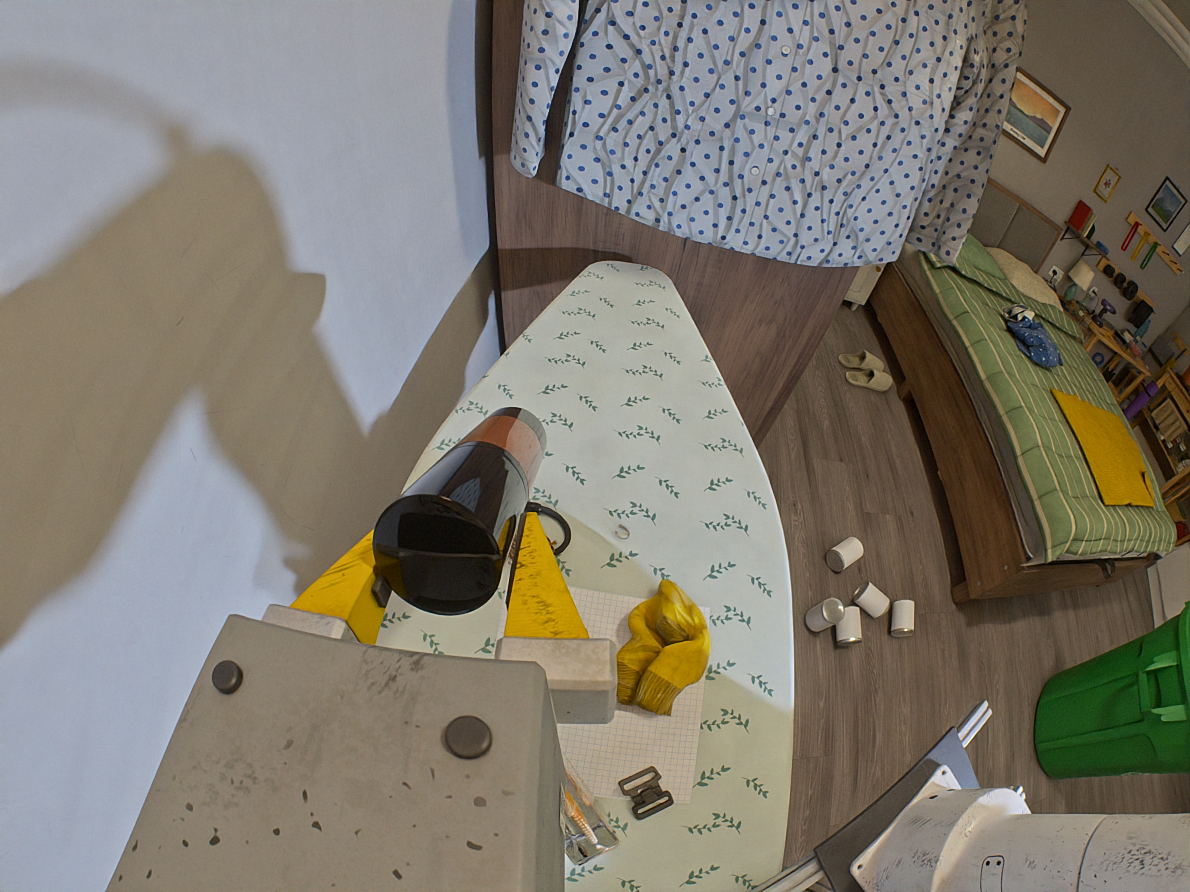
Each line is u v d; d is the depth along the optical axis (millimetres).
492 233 704
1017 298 1579
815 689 1074
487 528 97
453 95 410
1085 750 613
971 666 1089
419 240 448
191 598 179
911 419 1766
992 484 1151
